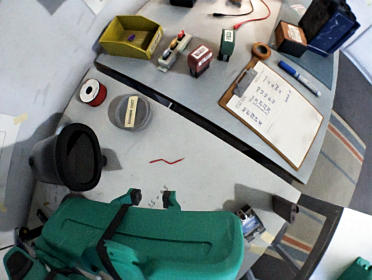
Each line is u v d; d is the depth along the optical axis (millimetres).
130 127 289
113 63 340
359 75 999
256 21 309
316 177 1018
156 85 320
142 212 141
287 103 279
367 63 849
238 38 310
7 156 234
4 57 142
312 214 988
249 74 293
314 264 222
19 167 283
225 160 289
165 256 94
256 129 283
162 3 347
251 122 285
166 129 308
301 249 961
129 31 342
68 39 255
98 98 312
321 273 202
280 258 983
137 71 329
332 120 1035
